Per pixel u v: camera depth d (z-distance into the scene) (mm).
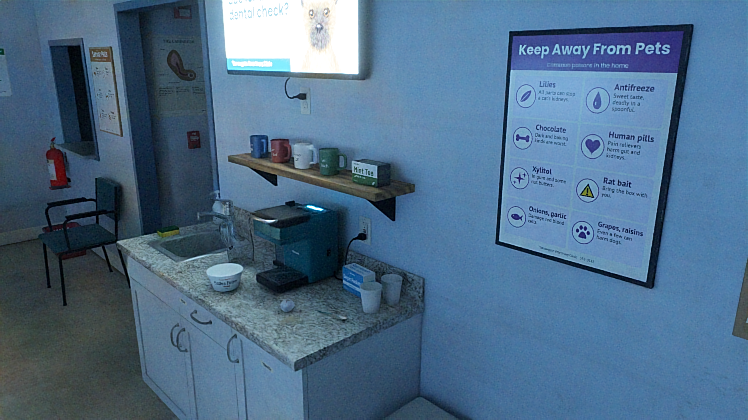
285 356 1662
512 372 1789
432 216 1918
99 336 3599
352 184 1938
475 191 1760
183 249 2766
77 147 4949
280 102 2469
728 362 1305
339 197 2285
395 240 2082
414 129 1903
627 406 1516
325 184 2002
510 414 1829
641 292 1426
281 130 2506
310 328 1826
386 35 1916
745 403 1294
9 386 3050
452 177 1819
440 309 1976
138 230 4187
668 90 1273
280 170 2204
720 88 1211
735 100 1194
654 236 1360
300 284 2143
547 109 1505
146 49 3925
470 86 1697
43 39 5116
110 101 4053
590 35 1381
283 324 1853
